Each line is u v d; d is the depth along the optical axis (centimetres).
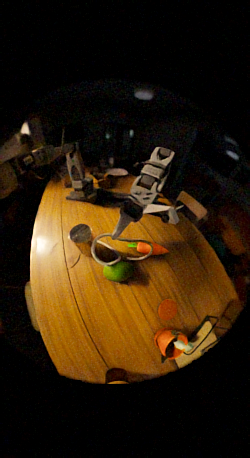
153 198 15.7
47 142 153.8
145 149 270.4
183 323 12.5
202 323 10.2
